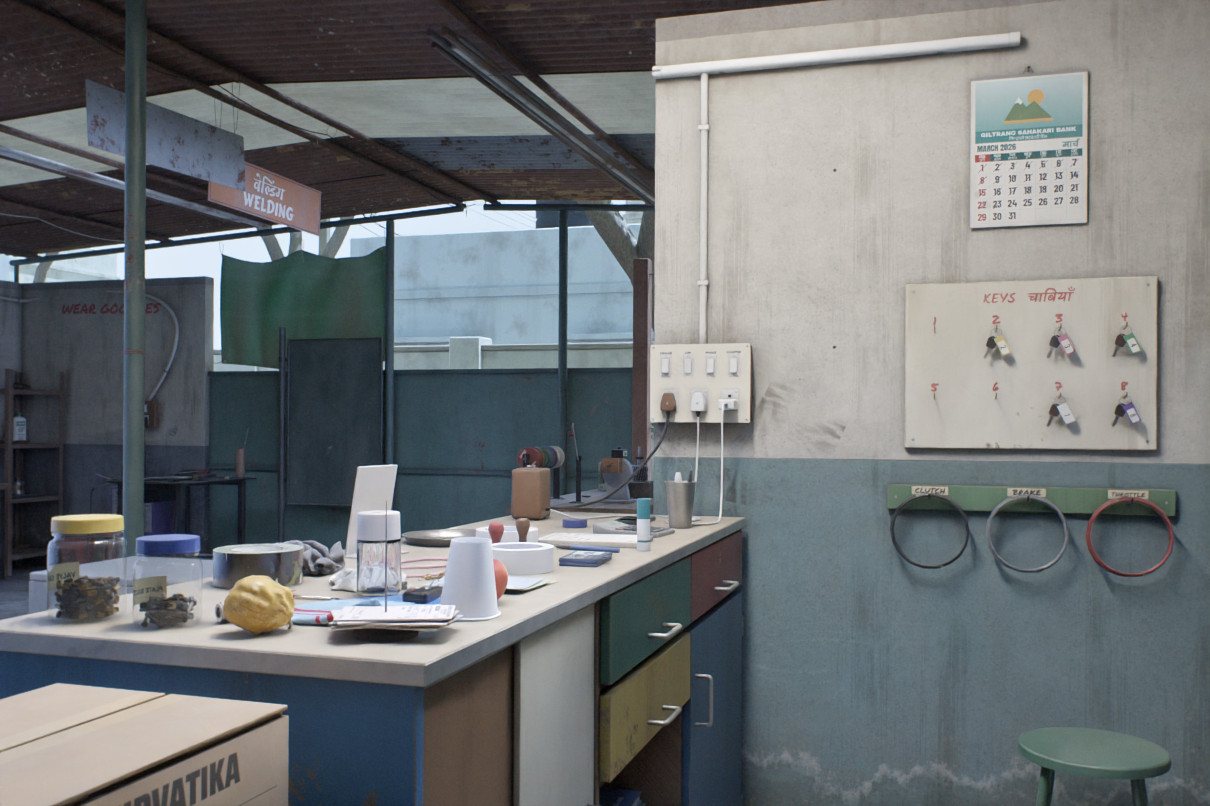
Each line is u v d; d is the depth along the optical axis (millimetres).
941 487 2602
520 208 7176
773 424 2737
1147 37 2492
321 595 1466
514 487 2607
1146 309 2473
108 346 8163
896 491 2633
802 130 2721
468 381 7358
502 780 1334
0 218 7259
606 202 7638
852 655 2676
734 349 2715
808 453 2711
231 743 899
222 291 7971
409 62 4446
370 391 7412
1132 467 2495
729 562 2539
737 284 2766
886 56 2645
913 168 2642
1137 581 2491
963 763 2599
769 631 2736
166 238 8074
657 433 2825
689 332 2802
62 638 1187
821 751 2697
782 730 2725
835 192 2696
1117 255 2508
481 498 7324
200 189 6634
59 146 5585
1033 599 2555
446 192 7131
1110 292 2495
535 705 1408
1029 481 2560
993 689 2580
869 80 2674
